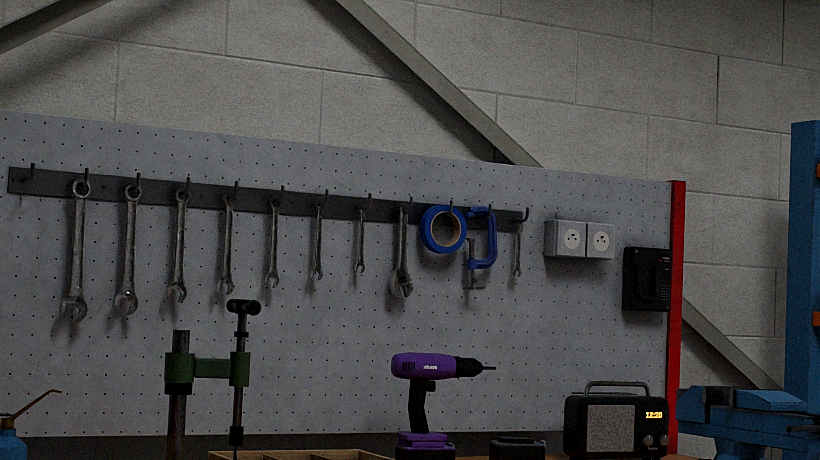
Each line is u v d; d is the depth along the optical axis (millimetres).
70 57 2867
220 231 2802
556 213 3209
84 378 2650
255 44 3082
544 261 3215
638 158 3641
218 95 3033
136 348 2704
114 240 2688
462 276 3098
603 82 3587
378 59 3243
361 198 2966
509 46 3437
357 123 3210
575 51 3542
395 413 2999
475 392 3107
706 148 3763
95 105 2891
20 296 2592
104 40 2907
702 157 3754
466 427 3092
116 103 2915
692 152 3736
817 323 3562
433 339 3054
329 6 3180
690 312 3650
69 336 2637
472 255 3068
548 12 3502
